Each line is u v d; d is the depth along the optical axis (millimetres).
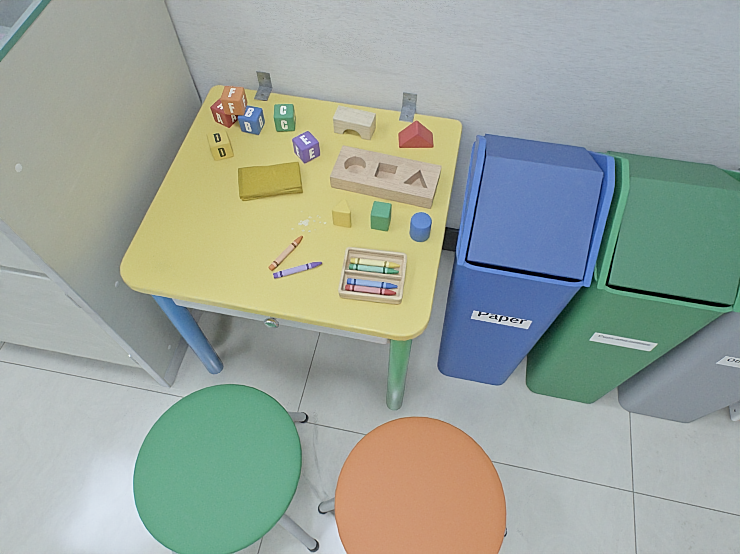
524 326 1040
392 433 1035
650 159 975
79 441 1306
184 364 1403
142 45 1005
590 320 971
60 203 862
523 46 992
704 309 856
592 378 1198
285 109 1108
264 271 960
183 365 1401
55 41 797
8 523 1218
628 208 857
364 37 1043
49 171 828
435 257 974
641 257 857
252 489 985
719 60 945
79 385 1376
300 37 1072
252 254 978
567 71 1018
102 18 887
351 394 1361
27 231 805
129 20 956
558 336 1095
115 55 934
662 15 899
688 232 849
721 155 1113
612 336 1005
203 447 1023
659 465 1276
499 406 1345
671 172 904
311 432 1314
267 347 1426
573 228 867
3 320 1168
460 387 1370
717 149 1102
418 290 940
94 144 918
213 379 1382
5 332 1244
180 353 1387
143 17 994
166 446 1024
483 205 882
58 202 858
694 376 1083
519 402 1351
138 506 976
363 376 1385
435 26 993
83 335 1148
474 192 869
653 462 1279
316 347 1426
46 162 818
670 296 1075
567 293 906
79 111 870
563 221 869
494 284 928
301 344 1430
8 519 1222
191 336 1189
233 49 1131
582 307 960
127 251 982
